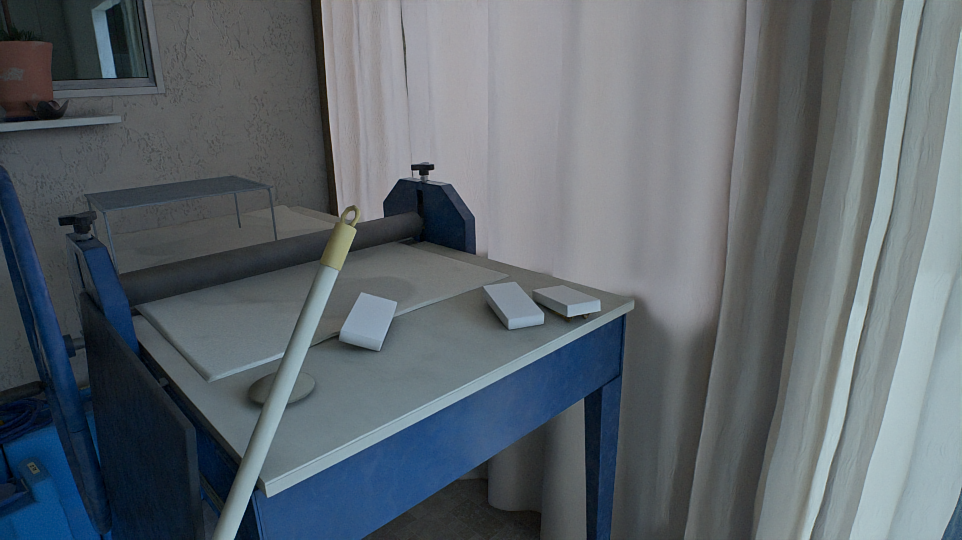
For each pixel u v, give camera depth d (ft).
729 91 3.237
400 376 2.571
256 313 3.305
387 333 3.025
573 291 3.321
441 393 2.421
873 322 2.797
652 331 3.992
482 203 5.164
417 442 2.466
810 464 3.300
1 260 5.104
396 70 5.422
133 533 2.811
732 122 3.291
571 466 4.696
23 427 4.662
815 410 3.162
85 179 5.467
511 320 3.009
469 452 2.734
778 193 3.286
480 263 4.179
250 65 6.381
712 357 3.757
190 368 2.673
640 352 4.235
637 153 3.943
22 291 3.726
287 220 5.673
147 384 2.102
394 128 5.720
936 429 2.734
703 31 3.165
